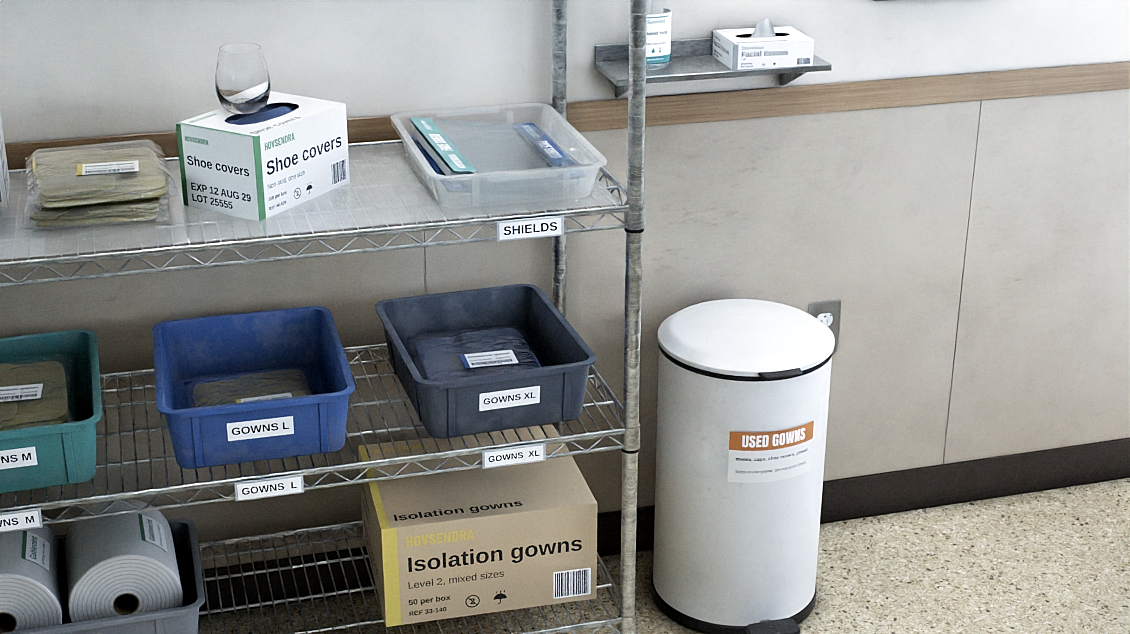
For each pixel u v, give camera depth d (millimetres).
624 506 2606
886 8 2919
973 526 3310
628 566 2647
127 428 2817
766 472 2796
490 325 2837
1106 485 3474
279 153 2346
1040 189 3159
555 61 2734
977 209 3136
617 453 3119
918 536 3272
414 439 2890
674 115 2876
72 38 2543
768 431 2768
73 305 2706
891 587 3092
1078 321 3309
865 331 3172
